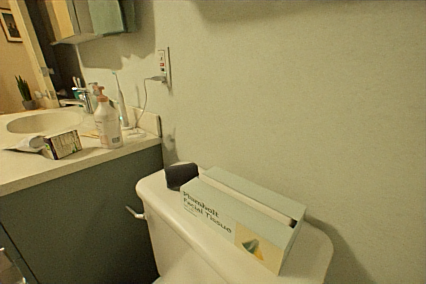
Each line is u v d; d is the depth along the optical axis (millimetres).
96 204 636
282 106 367
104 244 704
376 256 329
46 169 506
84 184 589
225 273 297
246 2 356
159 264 604
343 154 318
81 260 655
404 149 263
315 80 314
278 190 432
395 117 260
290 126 368
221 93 466
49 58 1710
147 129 777
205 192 377
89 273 693
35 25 1587
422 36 223
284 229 294
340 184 335
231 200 356
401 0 226
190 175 471
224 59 429
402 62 240
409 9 224
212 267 321
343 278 385
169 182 455
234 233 321
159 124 719
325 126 324
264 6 336
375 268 336
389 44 243
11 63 2598
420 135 248
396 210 290
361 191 315
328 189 353
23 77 2721
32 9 1549
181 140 656
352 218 338
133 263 842
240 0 363
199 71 496
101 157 595
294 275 286
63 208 564
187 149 646
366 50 260
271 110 386
